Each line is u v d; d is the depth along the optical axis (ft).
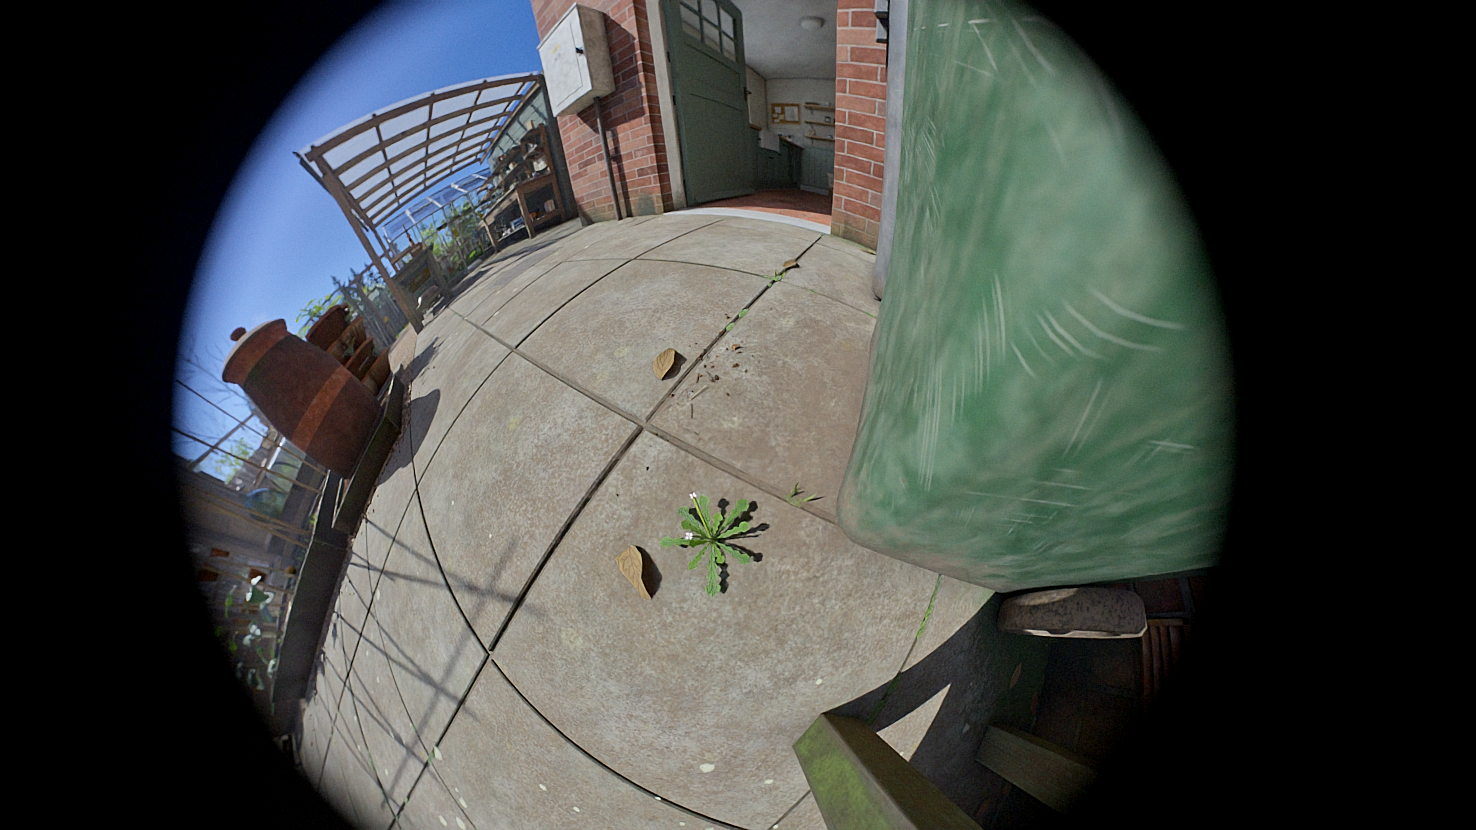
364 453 0.856
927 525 0.401
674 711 0.461
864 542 0.670
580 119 1.800
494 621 0.601
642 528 0.880
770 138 4.495
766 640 0.625
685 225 2.954
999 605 0.361
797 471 0.948
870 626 0.575
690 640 0.646
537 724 0.316
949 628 0.433
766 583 0.745
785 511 0.876
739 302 1.589
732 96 2.092
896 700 0.323
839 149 1.446
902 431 0.406
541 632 0.620
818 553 0.778
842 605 0.653
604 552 0.832
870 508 0.556
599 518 0.904
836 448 0.993
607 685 0.516
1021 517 0.173
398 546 0.686
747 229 2.682
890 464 0.451
